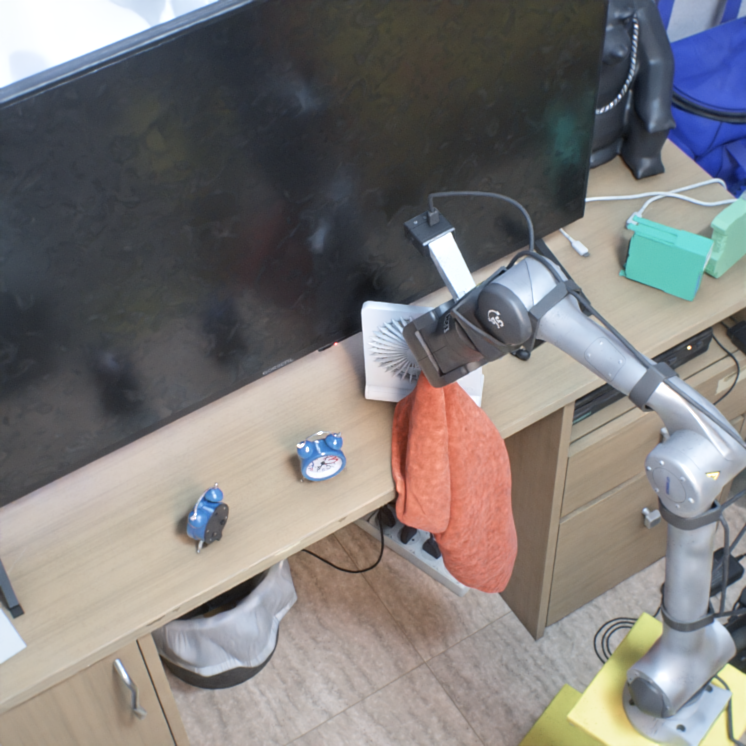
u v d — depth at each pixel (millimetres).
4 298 1428
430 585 2481
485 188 1750
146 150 1396
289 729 2323
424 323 1522
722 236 1854
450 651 2401
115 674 1695
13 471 1625
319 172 1560
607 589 2424
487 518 1821
